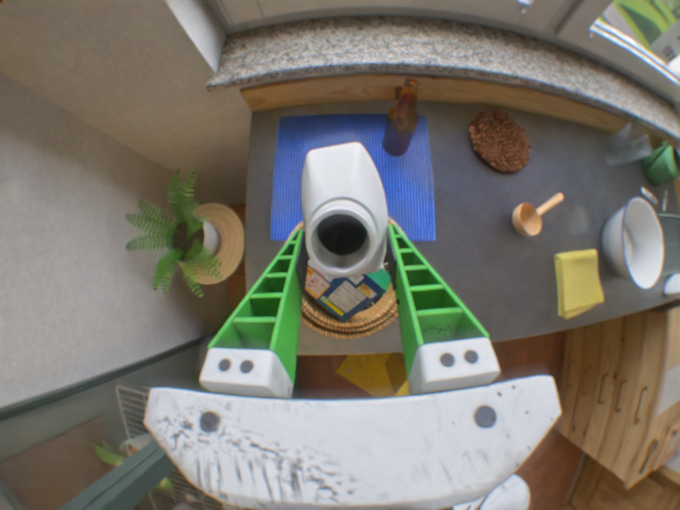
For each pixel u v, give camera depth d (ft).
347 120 1.901
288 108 1.946
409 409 0.182
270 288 0.375
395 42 1.442
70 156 1.454
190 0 0.992
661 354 1.791
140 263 2.488
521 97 1.653
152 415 0.182
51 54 0.722
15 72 0.627
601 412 2.730
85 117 1.489
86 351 1.611
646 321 2.164
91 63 0.989
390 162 1.860
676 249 1.541
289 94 1.783
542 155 1.807
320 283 1.491
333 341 1.809
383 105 1.905
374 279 1.325
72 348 1.461
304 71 1.502
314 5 1.315
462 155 1.844
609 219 1.665
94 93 1.272
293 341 0.341
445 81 1.618
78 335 1.553
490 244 1.790
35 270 1.175
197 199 3.726
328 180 0.384
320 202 0.354
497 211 1.802
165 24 0.955
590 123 1.743
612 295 1.683
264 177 1.915
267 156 1.926
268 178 1.912
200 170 3.146
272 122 1.945
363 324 1.612
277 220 1.877
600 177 1.758
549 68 1.375
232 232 2.709
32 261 1.149
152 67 1.263
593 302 1.625
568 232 1.754
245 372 0.240
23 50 0.533
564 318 1.711
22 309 1.022
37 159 1.114
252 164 1.928
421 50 1.428
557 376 4.258
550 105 1.661
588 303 1.631
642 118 1.306
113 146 1.968
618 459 1.990
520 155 1.743
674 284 1.473
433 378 0.223
